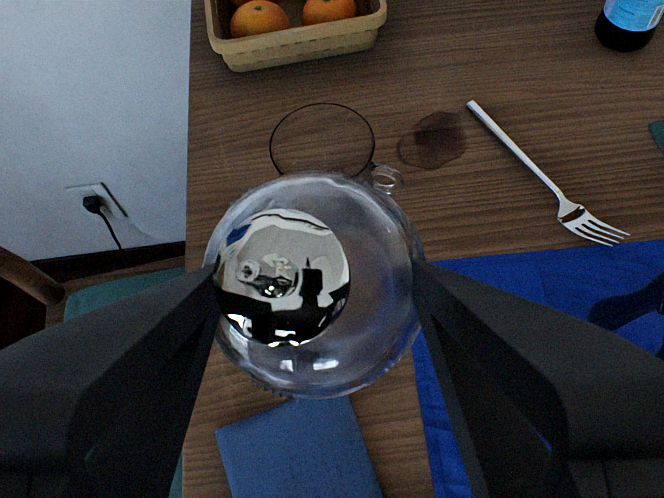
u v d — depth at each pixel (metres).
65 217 1.098
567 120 0.520
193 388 0.121
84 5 0.690
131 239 1.203
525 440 0.107
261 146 0.524
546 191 0.483
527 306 0.104
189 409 0.119
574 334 0.090
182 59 0.786
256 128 0.535
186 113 0.883
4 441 0.068
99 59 0.767
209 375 0.420
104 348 0.086
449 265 0.452
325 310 0.115
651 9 0.507
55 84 0.797
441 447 0.385
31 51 0.741
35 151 0.917
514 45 0.571
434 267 0.135
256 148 0.523
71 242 1.184
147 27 0.731
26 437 0.068
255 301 0.116
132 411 0.111
